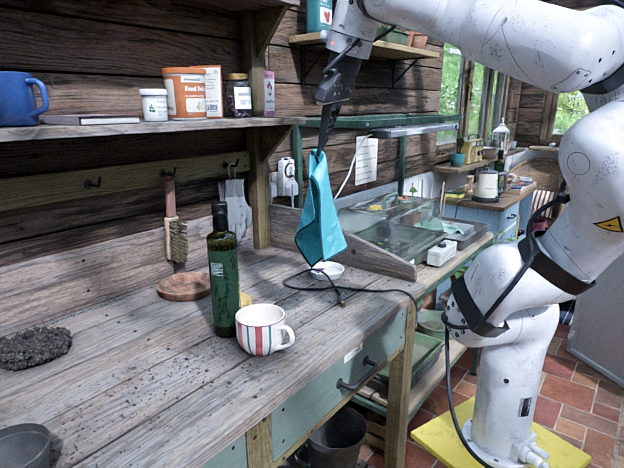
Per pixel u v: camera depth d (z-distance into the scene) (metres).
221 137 1.346
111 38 1.032
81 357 0.859
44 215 0.987
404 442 1.351
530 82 0.520
